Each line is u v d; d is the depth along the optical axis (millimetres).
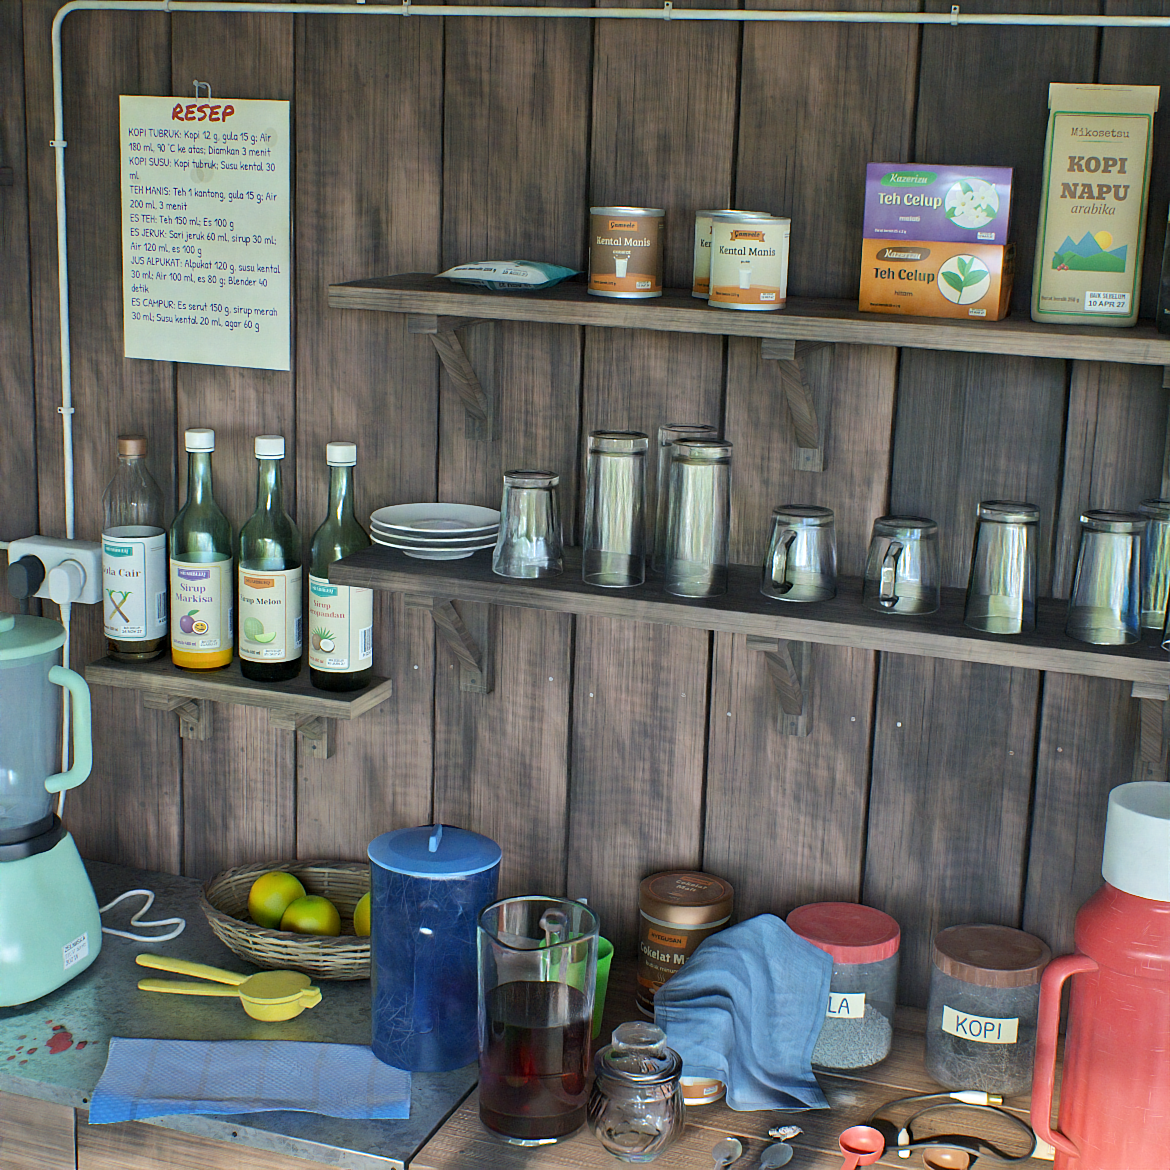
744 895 2134
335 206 2129
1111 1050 1544
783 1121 1841
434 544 2001
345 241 2133
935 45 1881
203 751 2332
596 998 1973
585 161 2025
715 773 2116
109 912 2261
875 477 1989
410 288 1914
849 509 2005
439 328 1935
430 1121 1819
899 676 2023
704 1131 1818
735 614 1854
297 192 2140
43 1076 1878
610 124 2006
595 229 1898
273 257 2156
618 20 1981
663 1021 1851
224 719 2313
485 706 2192
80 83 2202
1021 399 1923
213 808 2344
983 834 2027
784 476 2021
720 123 1967
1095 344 1692
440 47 2051
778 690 2003
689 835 2141
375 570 1974
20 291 2285
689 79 1969
